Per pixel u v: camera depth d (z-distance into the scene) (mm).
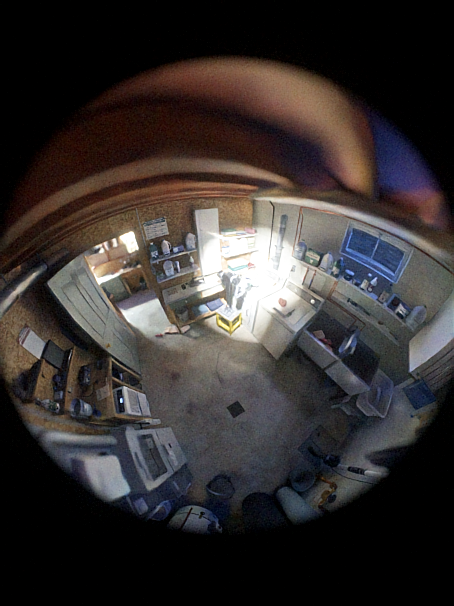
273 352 1935
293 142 312
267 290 2001
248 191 1155
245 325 2469
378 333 926
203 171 566
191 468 673
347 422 862
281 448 860
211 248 2044
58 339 653
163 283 2059
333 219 1083
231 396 1530
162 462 477
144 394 1394
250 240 2362
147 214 1342
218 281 2264
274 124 211
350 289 1206
